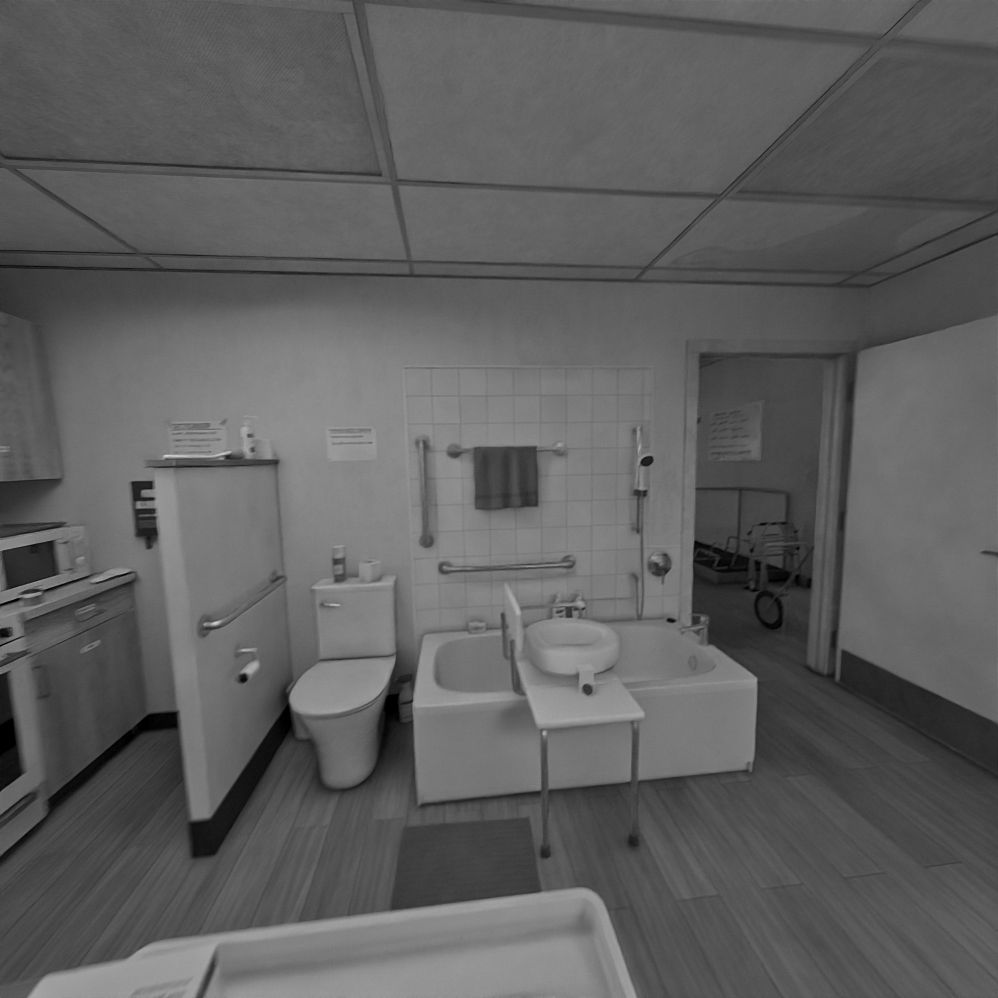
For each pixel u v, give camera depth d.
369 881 1.490
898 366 2.261
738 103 1.192
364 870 1.530
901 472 2.263
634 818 1.595
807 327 2.529
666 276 2.340
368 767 1.971
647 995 1.159
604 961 0.557
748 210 1.720
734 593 4.460
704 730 1.900
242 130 1.251
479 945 0.580
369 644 2.264
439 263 2.115
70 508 2.209
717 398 6.092
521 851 1.586
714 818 1.717
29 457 2.002
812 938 1.286
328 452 2.311
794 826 1.672
